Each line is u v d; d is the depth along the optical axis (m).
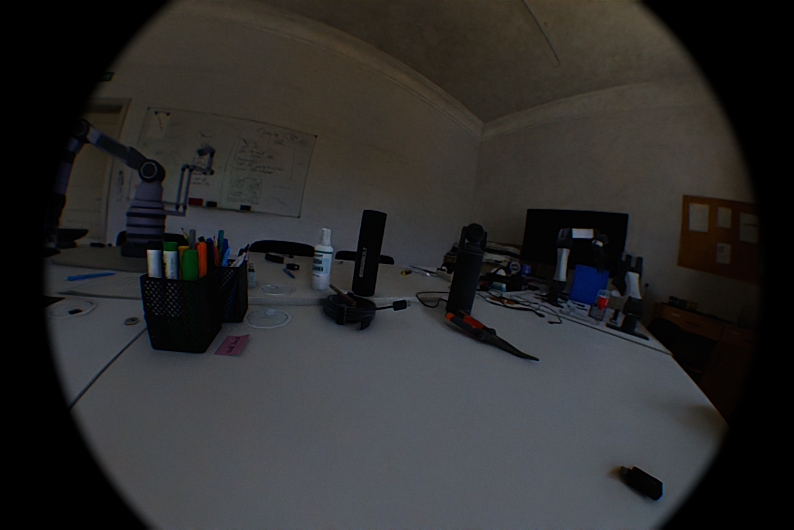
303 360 0.224
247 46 1.027
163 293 0.141
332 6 0.993
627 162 1.327
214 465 0.067
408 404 0.188
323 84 1.655
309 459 0.103
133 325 0.139
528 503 0.077
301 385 0.180
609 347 0.390
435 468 0.114
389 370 0.245
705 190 0.638
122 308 0.151
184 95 0.885
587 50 0.888
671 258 1.022
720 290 0.568
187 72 0.796
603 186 1.621
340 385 0.197
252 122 1.393
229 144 1.335
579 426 0.147
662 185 1.034
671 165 0.904
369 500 0.083
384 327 0.383
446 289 0.831
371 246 0.492
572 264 1.728
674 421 0.100
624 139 1.294
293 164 1.767
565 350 0.365
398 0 0.954
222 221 1.511
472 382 0.240
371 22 1.241
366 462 0.113
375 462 0.114
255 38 1.027
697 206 0.737
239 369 0.169
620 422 0.136
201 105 1.035
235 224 1.596
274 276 0.532
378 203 2.457
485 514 0.074
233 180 1.465
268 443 0.104
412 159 2.570
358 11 1.087
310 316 0.361
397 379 0.229
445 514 0.076
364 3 0.989
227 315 0.246
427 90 2.321
